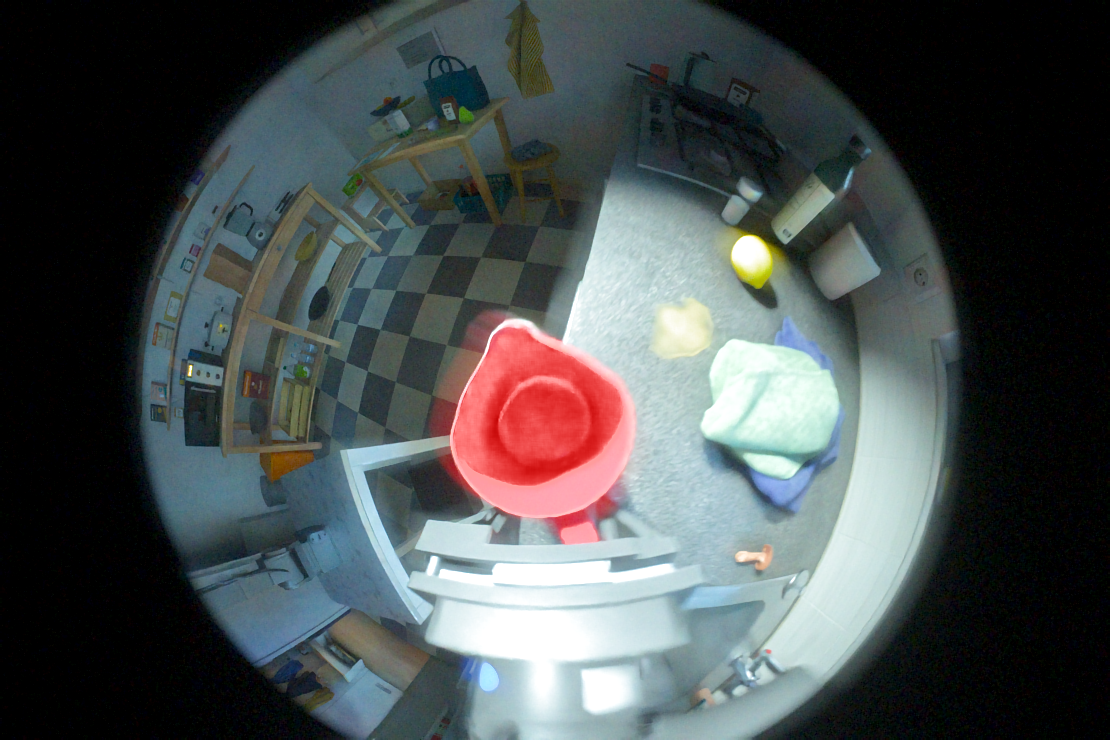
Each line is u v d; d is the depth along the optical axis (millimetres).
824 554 154
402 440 1232
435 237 1419
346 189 1039
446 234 1409
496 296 1282
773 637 130
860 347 195
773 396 179
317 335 1154
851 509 142
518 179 1010
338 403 1335
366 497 344
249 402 838
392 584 281
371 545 296
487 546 73
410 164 1216
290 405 1189
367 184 1157
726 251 257
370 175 859
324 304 1194
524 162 896
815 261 212
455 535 78
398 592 278
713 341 245
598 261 274
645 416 243
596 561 66
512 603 52
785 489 166
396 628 1032
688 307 254
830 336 216
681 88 250
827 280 200
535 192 1381
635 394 248
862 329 187
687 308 254
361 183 1135
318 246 989
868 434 154
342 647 981
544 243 1301
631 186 288
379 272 1448
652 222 275
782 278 241
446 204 1383
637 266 268
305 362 1168
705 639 227
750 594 178
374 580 285
